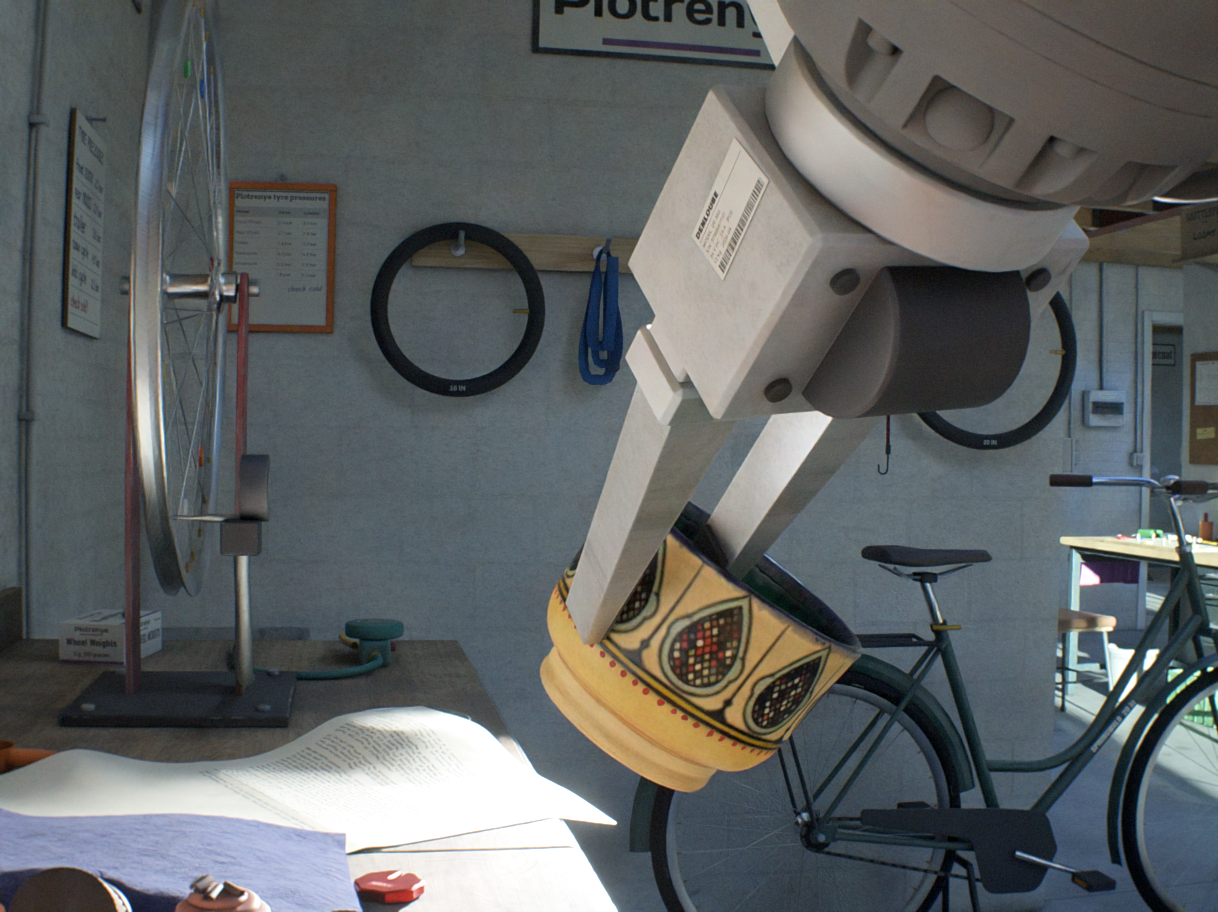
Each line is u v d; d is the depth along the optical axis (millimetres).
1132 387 8803
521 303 3103
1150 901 3039
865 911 3298
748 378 280
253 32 2972
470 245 3056
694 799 3206
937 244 258
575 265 3102
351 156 3022
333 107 3011
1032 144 224
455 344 3076
